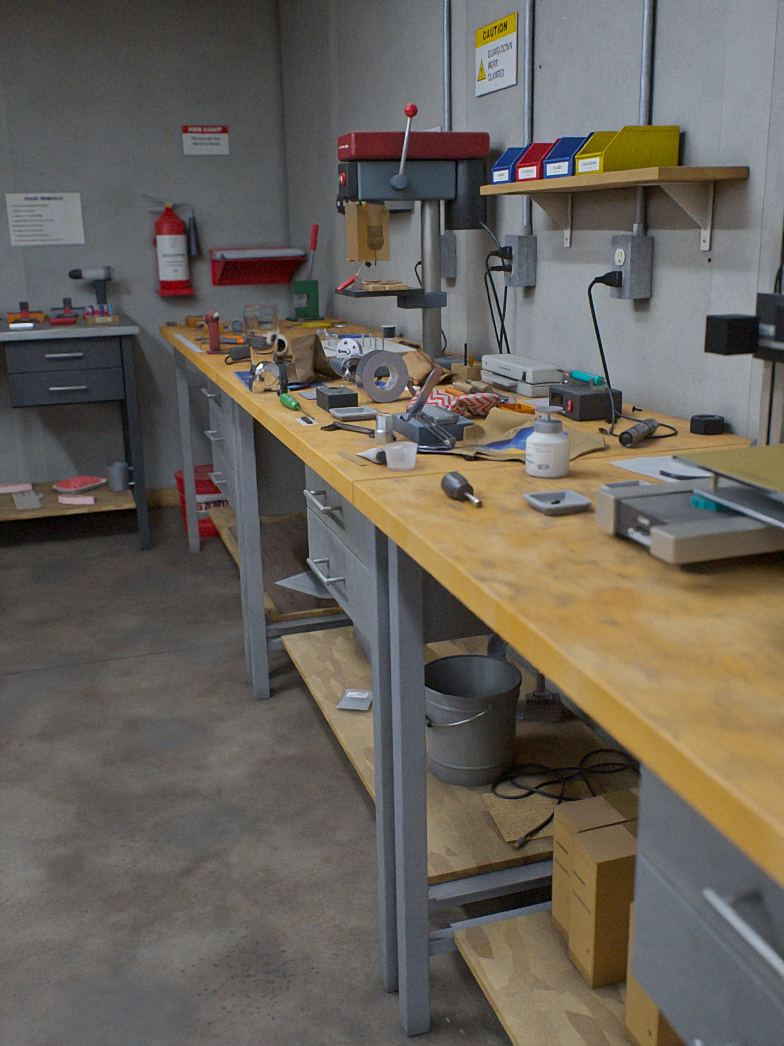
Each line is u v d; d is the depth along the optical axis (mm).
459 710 1978
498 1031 1657
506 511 1284
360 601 1656
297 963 1822
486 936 1607
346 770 2464
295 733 2651
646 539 1084
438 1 2737
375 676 1600
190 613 3499
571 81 2108
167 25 4348
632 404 2013
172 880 2063
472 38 2553
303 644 2751
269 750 2568
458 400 1865
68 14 4227
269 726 2692
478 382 2193
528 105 2272
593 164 1759
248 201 4629
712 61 1667
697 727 727
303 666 2613
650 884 849
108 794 2385
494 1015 1691
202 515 4130
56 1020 1703
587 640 883
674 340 1853
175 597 3656
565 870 1562
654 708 757
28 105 4268
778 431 1178
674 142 1752
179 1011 1716
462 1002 1721
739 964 738
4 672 3064
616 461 1529
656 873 839
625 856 1445
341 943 1870
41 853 2164
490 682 2152
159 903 1993
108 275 4346
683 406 1847
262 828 2234
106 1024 1692
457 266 2803
